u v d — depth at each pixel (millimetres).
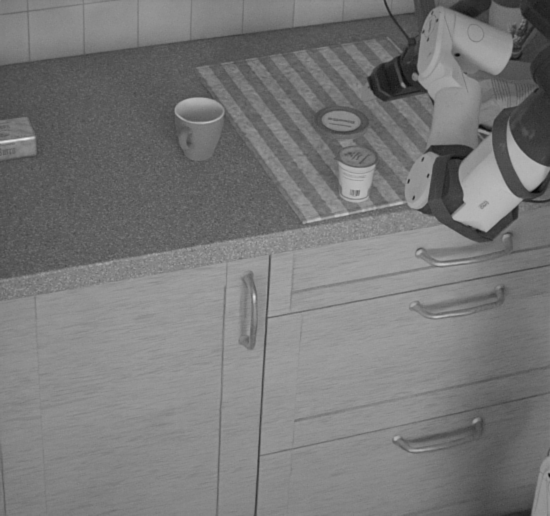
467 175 2007
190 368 2547
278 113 2663
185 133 2472
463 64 2239
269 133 2609
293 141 2593
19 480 2547
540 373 2840
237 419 2639
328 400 2700
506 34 2233
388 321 2630
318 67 2798
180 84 2733
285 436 2702
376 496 2888
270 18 2893
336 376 2673
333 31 2920
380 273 2572
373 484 2866
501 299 2647
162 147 2566
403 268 2584
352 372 2681
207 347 2534
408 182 2112
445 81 2171
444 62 2168
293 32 2908
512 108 1967
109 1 2757
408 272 2584
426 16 2309
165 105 2673
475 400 2820
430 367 2741
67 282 2303
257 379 2602
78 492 2619
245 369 2579
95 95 2689
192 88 2724
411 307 2624
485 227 2047
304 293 2529
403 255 2567
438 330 2695
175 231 2378
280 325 2550
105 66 2771
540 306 2751
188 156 2535
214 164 2533
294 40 2883
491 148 1969
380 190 2489
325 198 2463
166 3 2799
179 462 2661
